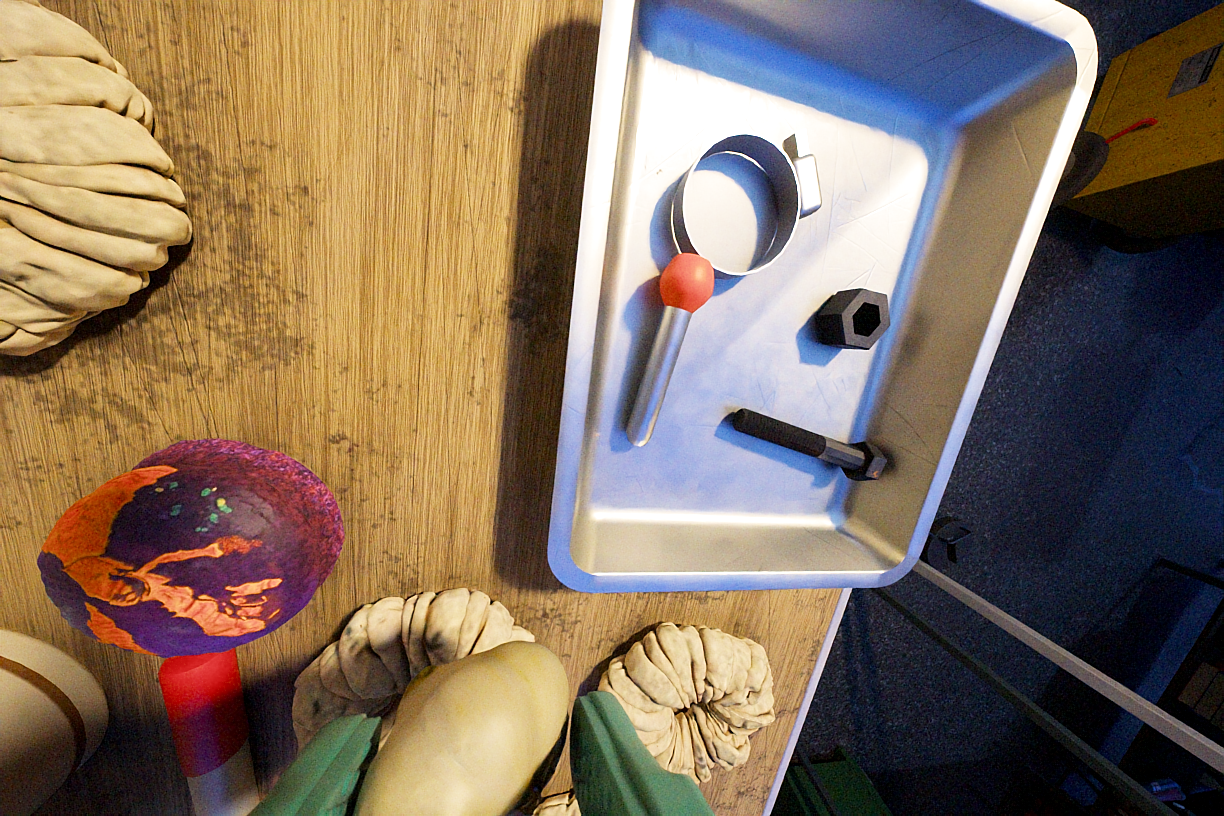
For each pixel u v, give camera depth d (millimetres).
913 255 155
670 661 164
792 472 172
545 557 161
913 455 155
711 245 138
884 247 152
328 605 147
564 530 121
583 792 68
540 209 126
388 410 133
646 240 133
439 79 112
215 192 109
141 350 115
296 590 119
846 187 142
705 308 144
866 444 161
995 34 112
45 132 83
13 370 110
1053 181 123
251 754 158
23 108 82
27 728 118
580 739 75
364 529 143
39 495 119
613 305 135
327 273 119
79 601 97
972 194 140
